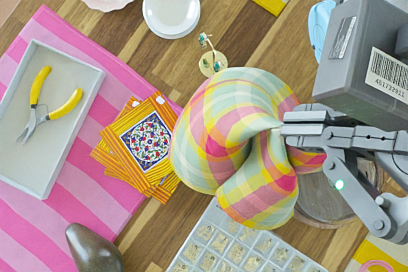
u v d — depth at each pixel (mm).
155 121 628
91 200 667
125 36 685
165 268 659
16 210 667
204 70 676
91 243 611
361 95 155
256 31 682
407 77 163
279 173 365
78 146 673
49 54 679
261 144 386
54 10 690
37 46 680
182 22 663
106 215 664
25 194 669
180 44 682
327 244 658
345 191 238
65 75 676
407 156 218
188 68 680
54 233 664
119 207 665
